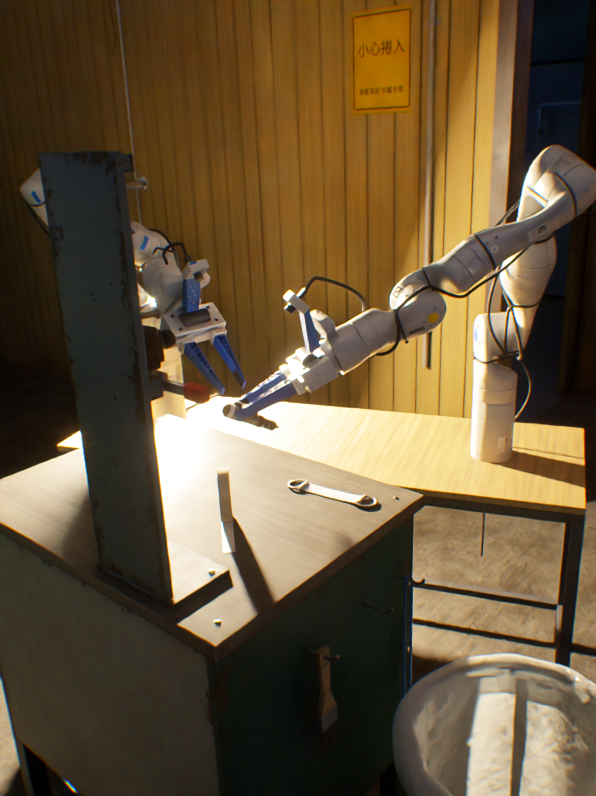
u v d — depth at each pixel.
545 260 1.355
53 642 1.146
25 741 1.360
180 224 3.352
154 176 3.373
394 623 1.200
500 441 1.631
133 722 1.045
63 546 1.065
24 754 1.385
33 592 1.141
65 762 1.260
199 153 3.146
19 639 1.234
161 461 1.327
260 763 0.980
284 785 1.037
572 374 3.843
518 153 2.324
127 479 0.892
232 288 3.253
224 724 0.903
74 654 1.109
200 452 1.358
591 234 3.576
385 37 2.438
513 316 1.456
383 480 1.590
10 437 3.572
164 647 0.927
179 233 3.374
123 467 0.890
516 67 2.204
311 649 1.010
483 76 2.268
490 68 2.248
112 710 1.079
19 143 4.000
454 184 2.433
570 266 3.576
